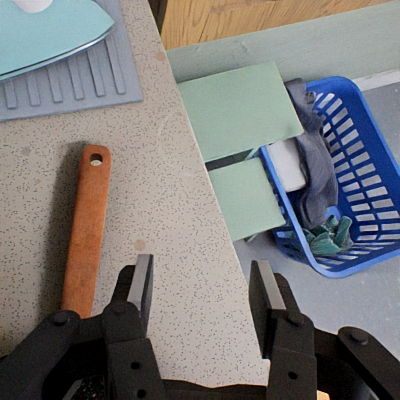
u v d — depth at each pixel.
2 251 0.343
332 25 0.980
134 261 0.360
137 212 0.372
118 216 0.368
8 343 0.327
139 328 0.131
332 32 1.016
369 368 0.121
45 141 0.374
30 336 0.126
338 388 0.133
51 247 0.351
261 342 0.154
